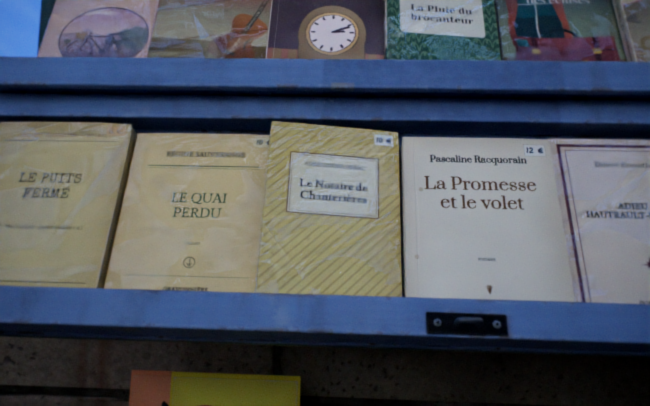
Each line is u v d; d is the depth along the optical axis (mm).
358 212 479
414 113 514
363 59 519
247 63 521
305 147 501
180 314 419
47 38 581
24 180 502
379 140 512
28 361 700
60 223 482
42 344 701
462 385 672
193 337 455
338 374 681
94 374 695
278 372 692
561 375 669
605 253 463
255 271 462
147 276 464
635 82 497
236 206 489
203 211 488
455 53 548
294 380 620
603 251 464
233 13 587
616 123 503
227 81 513
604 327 404
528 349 442
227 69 519
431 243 459
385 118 513
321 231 467
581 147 507
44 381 697
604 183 491
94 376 694
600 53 555
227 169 505
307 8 585
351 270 455
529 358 673
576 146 508
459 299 417
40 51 574
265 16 589
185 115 522
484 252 454
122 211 490
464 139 501
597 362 668
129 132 521
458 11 573
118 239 479
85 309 424
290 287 444
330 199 481
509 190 477
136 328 421
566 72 504
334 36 570
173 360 691
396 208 484
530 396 668
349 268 456
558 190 489
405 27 559
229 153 513
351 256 461
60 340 701
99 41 577
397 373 678
